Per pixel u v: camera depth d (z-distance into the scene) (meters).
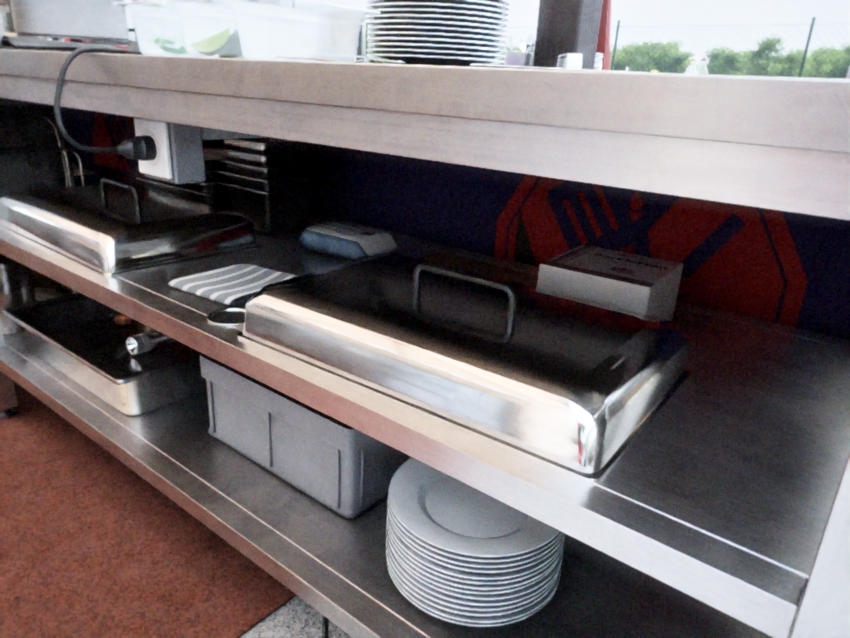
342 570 0.917
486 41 1.068
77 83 0.952
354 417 0.733
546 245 1.296
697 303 1.138
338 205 1.652
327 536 0.982
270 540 0.968
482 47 1.068
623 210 1.179
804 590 0.462
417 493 0.893
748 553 0.519
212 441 1.217
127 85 0.838
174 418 1.289
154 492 1.374
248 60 0.676
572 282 0.940
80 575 1.144
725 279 1.098
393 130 0.597
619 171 0.472
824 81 0.369
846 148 0.370
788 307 1.049
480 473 0.631
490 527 0.843
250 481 1.104
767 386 0.815
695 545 0.524
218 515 1.017
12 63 1.037
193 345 0.923
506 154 0.528
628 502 0.574
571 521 0.575
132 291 1.042
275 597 1.116
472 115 0.521
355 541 0.975
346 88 0.599
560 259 0.991
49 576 1.139
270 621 1.074
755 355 0.910
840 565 0.441
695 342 0.946
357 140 0.629
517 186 1.305
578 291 0.939
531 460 0.630
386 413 0.705
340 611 0.853
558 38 1.176
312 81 0.625
